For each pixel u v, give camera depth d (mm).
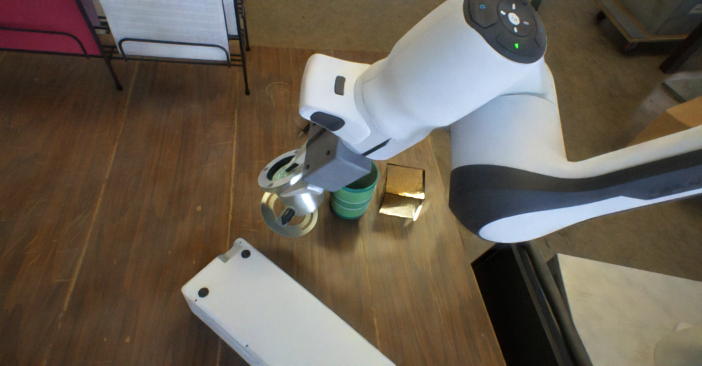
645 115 2437
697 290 858
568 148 2194
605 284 835
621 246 1853
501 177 325
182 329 656
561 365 674
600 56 2757
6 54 955
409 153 951
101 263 703
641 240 1888
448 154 2053
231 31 948
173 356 633
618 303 814
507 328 787
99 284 683
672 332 791
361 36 2567
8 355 615
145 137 872
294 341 574
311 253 760
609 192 307
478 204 335
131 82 961
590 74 2625
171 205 783
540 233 346
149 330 650
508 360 779
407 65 326
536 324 723
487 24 287
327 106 370
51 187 776
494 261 838
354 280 740
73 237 724
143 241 734
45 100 894
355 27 2616
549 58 2682
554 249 1793
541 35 308
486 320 732
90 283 682
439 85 314
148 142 865
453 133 387
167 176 821
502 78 301
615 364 743
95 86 938
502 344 797
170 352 635
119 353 628
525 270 765
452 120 351
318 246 771
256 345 565
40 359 615
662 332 792
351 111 376
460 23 292
